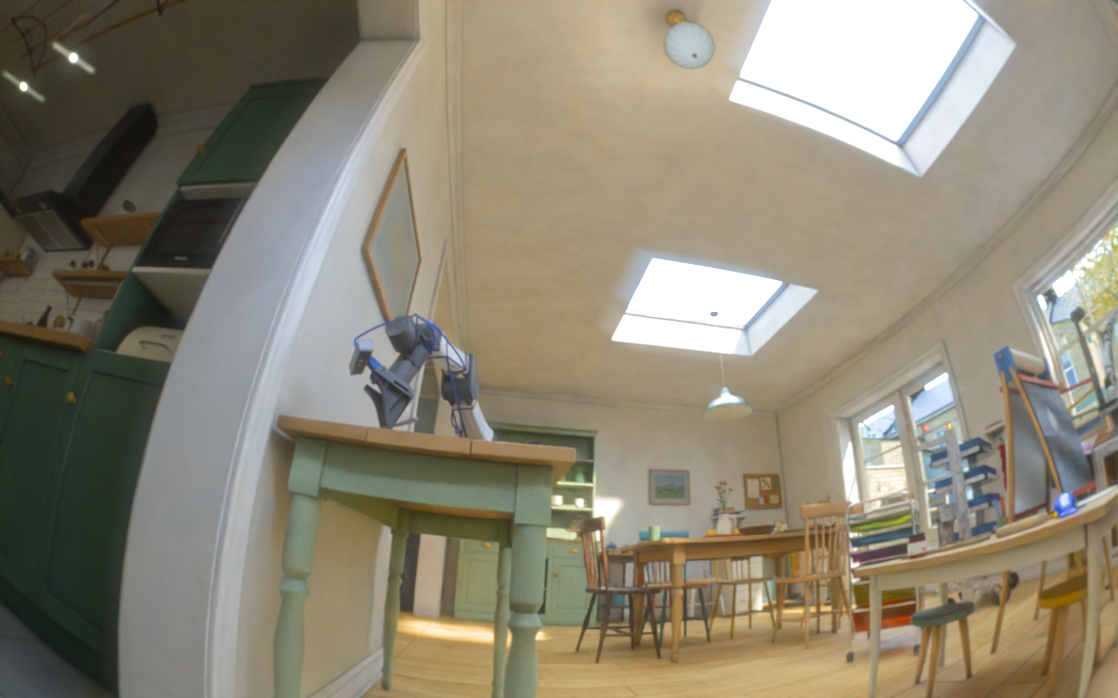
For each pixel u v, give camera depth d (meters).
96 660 0.516
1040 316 1.860
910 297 3.079
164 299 1.120
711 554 2.371
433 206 2.115
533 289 3.509
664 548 2.525
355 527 1.305
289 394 0.823
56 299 1.447
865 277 2.955
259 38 1.720
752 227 2.684
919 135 1.937
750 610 3.032
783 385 4.848
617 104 2.008
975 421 2.403
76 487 0.671
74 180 1.549
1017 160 1.550
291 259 0.791
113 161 1.745
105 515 0.666
